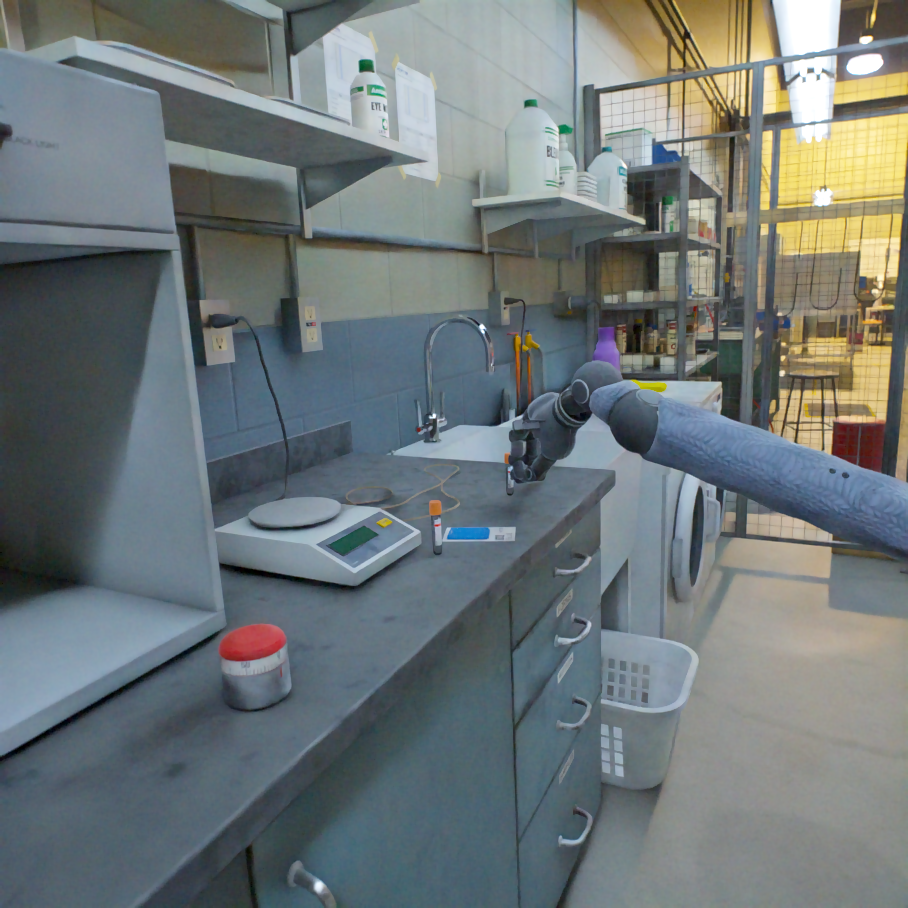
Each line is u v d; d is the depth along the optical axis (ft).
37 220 1.907
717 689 7.418
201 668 2.380
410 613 2.730
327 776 2.171
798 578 10.115
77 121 1.990
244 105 3.266
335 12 4.522
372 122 4.583
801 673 7.642
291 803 1.867
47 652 2.328
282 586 3.050
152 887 1.477
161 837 1.617
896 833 5.354
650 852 5.298
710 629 8.731
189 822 1.661
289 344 4.990
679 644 6.598
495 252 7.983
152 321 2.413
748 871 5.078
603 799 5.882
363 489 4.581
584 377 3.368
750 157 9.928
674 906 4.818
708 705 7.140
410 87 6.312
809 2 12.148
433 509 3.272
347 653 2.439
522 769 3.745
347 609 2.791
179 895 1.533
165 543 2.624
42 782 1.826
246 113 3.397
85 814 1.702
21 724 1.941
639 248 12.959
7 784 1.824
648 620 7.235
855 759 6.216
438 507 3.274
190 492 2.506
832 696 7.186
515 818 3.691
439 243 6.772
